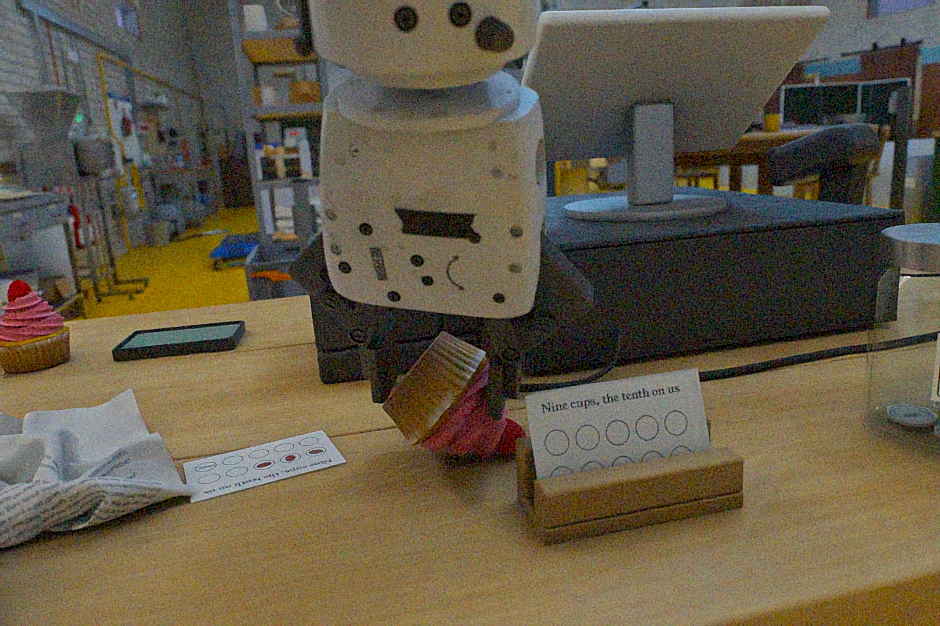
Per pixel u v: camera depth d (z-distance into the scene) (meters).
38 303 0.628
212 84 15.027
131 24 10.402
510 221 0.288
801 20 0.553
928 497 0.324
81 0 7.586
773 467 0.363
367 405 0.487
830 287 0.557
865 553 0.286
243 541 0.327
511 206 0.284
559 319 0.331
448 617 0.266
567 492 0.304
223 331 0.679
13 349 0.602
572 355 0.518
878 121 12.511
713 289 0.533
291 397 0.513
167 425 0.474
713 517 0.321
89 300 5.559
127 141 8.847
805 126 4.439
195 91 14.910
